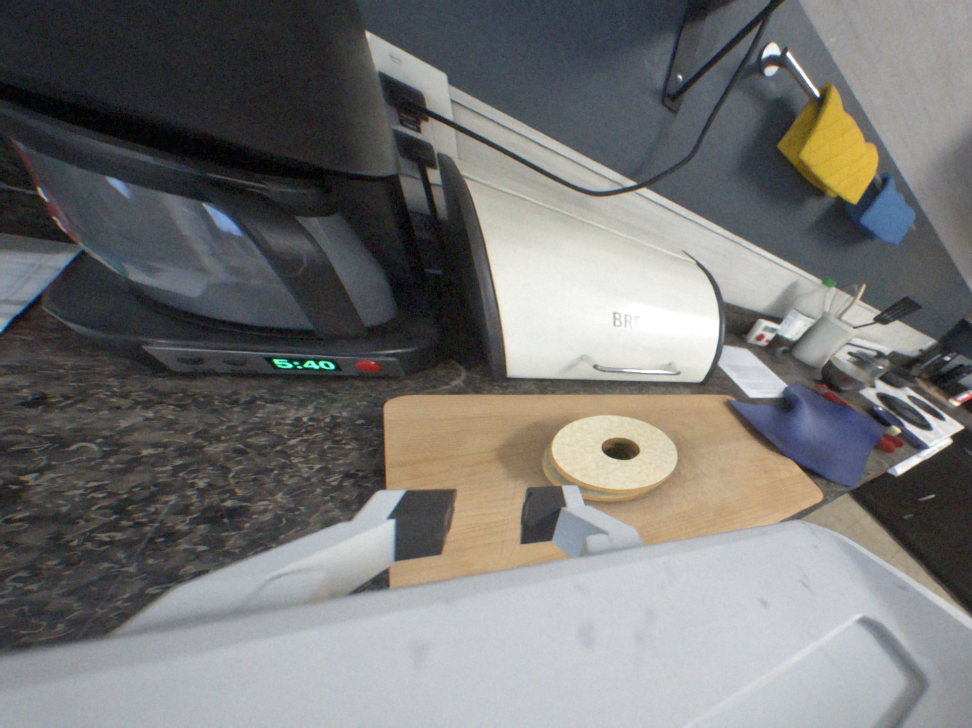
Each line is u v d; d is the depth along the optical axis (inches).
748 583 2.50
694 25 12.10
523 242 10.20
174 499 5.86
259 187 5.52
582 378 14.05
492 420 9.62
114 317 6.50
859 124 18.42
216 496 6.14
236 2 4.10
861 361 36.90
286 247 5.77
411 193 13.03
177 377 7.37
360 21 5.27
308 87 4.94
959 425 46.95
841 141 16.56
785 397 23.49
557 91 12.22
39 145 4.81
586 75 12.17
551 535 3.44
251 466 6.73
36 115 4.54
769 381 24.87
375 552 2.42
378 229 9.74
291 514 6.42
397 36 9.78
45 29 3.68
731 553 2.84
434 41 10.12
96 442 5.98
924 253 34.10
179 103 4.42
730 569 2.61
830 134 16.01
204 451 6.57
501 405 10.23
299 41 4.61
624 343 13.55
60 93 4.07
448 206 11.32
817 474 17.11
